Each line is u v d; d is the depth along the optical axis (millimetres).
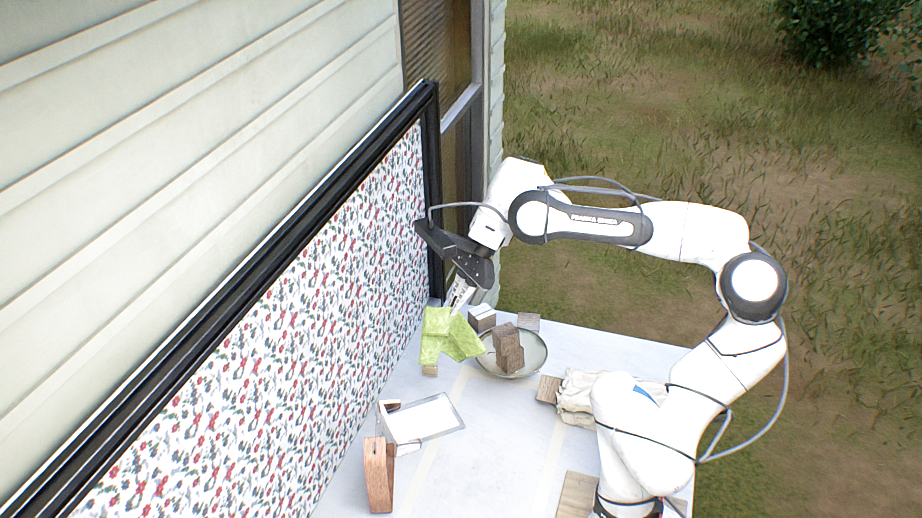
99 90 844
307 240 1226
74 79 808
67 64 796
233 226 1153
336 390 1560
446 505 1562
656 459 1181
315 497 1552
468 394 1828
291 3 1200
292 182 1307
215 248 1117
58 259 831
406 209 1785
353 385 1650
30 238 790
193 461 1083
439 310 1468
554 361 1922
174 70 959
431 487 1600
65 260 835
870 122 4592
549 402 1749
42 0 752
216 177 1088
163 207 986
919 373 2837
